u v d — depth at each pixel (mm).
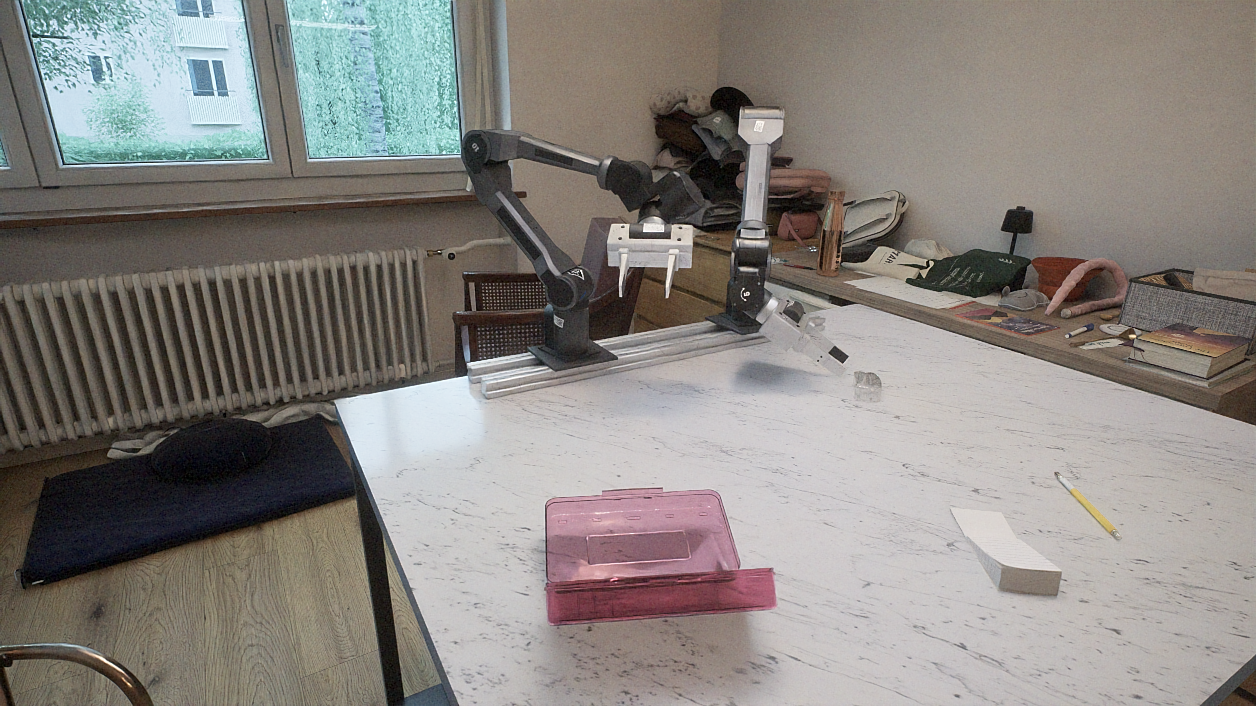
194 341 2780
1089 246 2099
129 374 2530
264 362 2755
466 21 2901
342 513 2300
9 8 2171
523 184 3080
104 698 1575
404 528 776
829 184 2854
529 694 558
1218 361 1423
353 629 1791
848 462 933
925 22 2437
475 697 555
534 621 638
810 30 2888
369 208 2980
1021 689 568
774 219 3031
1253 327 1581
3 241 2378
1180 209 1885
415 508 815
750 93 3264
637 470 906
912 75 2516
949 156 2445
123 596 1902
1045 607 662
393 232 3065
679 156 3215
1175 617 651
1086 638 624
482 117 3081
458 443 974
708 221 3121
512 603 660
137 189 2501
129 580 1966
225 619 1821
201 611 1849
